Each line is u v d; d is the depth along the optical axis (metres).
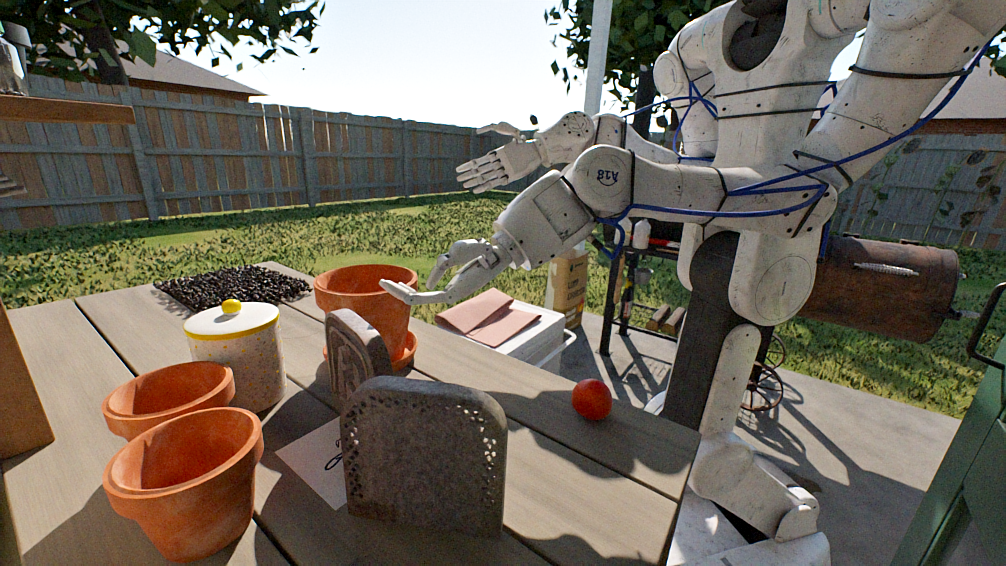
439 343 0.729
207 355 0.475
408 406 0.332
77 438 0.464
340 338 0.505
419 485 0.358
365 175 8.630
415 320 0.820
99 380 0.573
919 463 1.740
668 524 0.392
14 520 0.365
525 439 0.498
